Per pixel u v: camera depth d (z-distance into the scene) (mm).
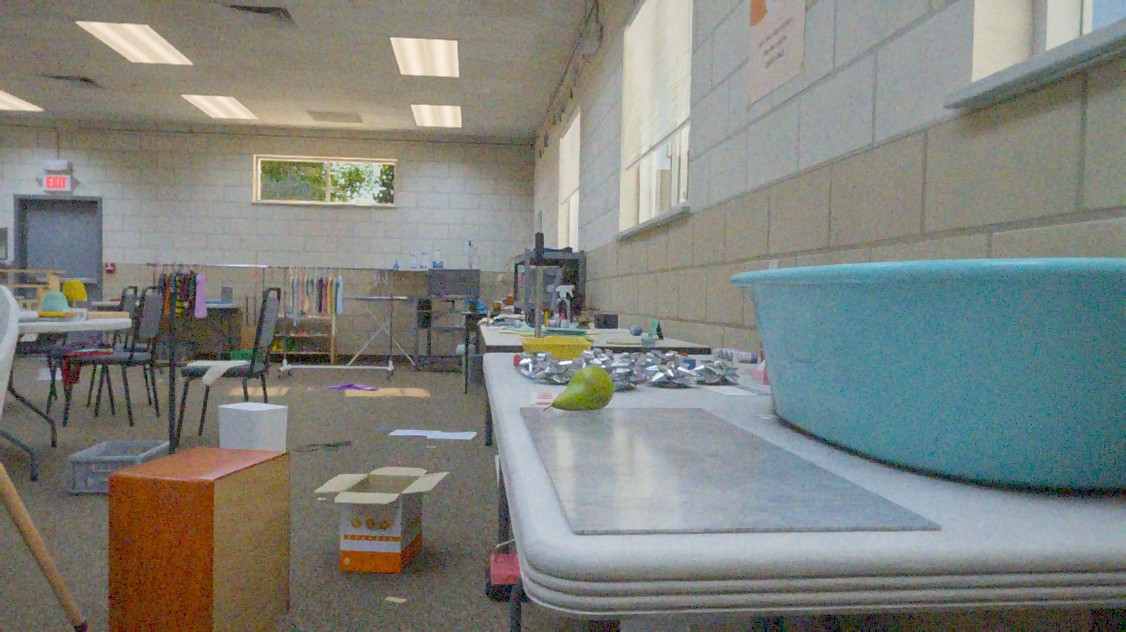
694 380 1573
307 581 2626
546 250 6114
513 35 6818
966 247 1423
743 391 1446
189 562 2002
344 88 8678
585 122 6237
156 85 8696
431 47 7170
